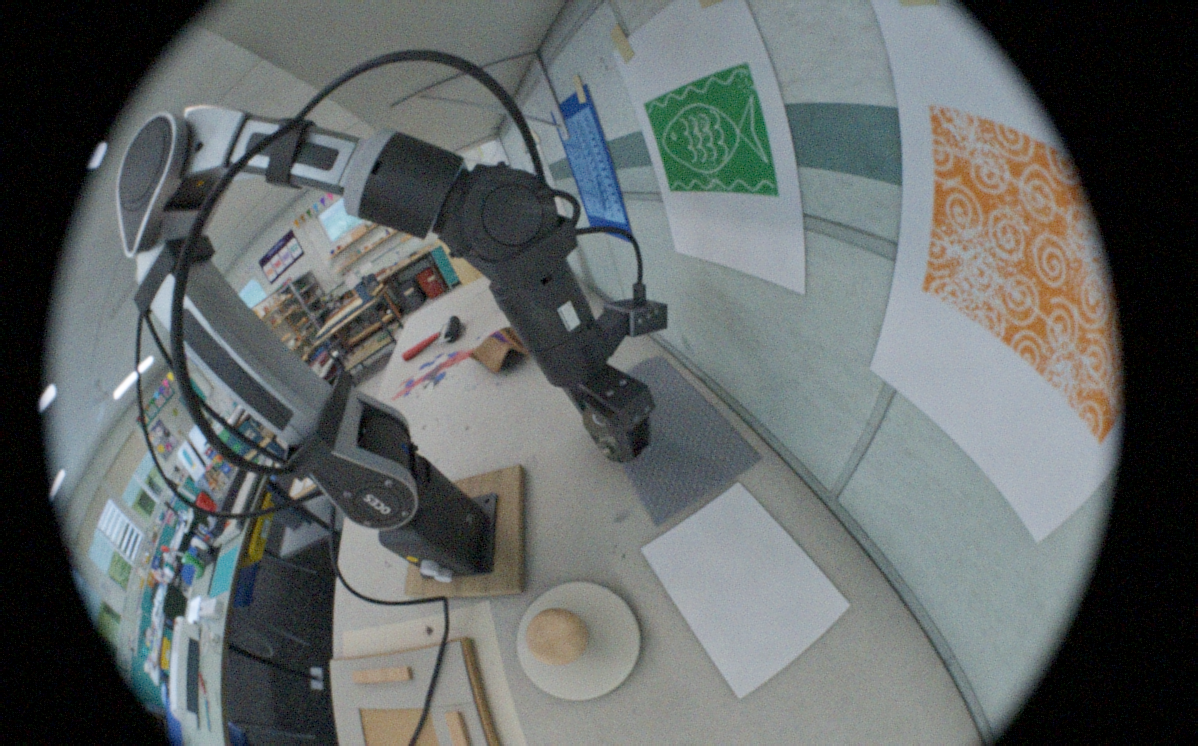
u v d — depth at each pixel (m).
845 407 0.156
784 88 0.080
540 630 0.164
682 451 0.295
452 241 0.161
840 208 0.100
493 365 0.489
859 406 0.143
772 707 0.109
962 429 0.070
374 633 0.225
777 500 0.226
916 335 0.087
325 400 0.171
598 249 0.483
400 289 4.161
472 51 0.184
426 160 0.123
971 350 0.058
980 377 0.055
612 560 0.240
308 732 0.426
